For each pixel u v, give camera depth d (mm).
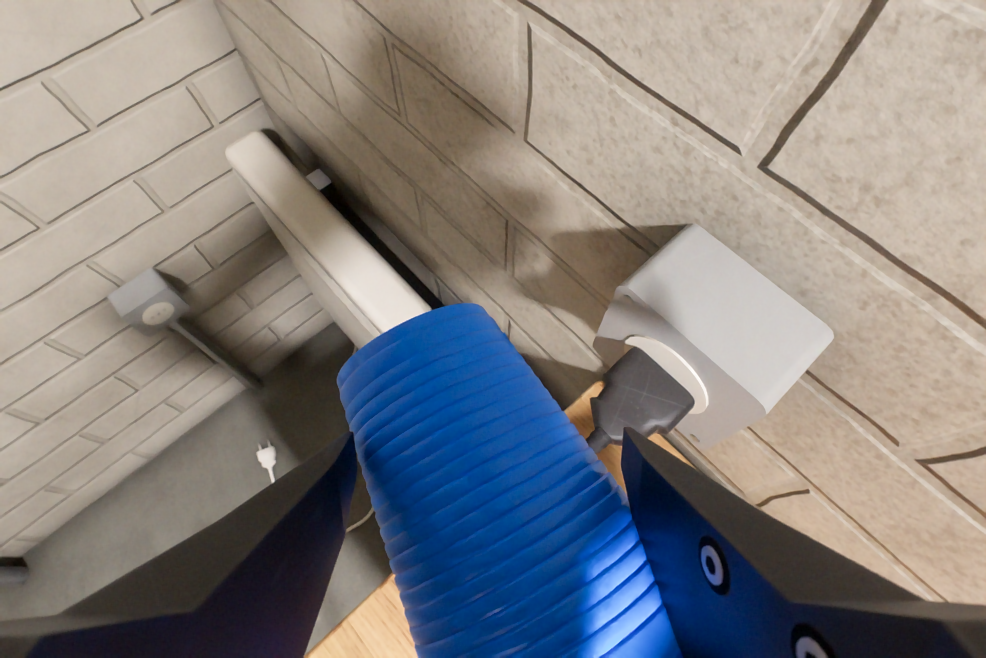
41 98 541
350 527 1042
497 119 296
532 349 500
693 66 180
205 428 1131
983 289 154
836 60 146
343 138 538
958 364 175
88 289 727
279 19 462
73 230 656
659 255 222
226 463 1100
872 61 139
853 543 290
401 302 564
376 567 1017
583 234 303
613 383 229
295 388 1168
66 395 828
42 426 838
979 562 226
